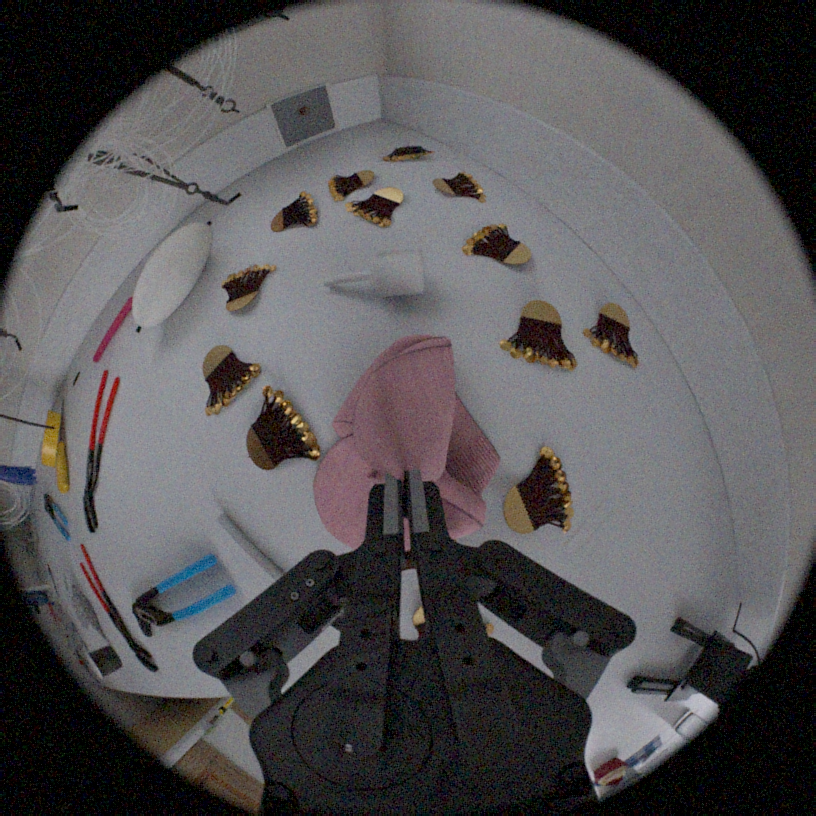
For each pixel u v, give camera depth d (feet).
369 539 0.272
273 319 0.715
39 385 0.551
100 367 0.740
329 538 0.609
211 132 0.545
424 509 0.315
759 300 0.240
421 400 0.486
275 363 0.690
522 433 0.641
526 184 0.757
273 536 0.611
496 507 0.612
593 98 0.259
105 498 0.628
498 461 0.599
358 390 0.598
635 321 0.691
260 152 0.829
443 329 0.691
